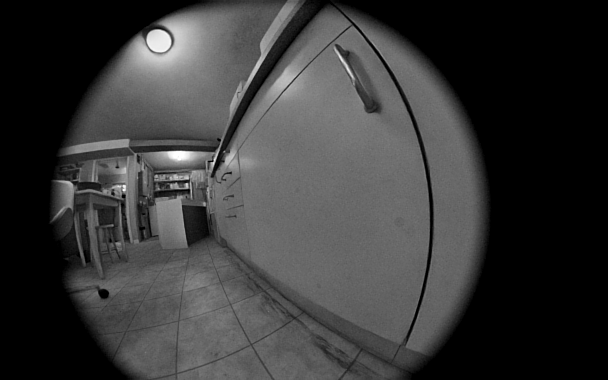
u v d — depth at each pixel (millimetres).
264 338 299
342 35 110
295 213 303
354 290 184
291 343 271
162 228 1493
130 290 490
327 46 142
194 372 174
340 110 168
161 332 280
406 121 97
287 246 344
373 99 121
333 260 222
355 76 103
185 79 1074
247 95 398
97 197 616
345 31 102
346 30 100
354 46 106
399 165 118
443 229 80
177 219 1517
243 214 620
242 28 631
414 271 107
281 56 244
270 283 605
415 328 90
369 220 162
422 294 103
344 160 184
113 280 553
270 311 420
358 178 169
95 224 1522
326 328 301
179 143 2330
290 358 224
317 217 248
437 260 84
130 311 335
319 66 171
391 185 130
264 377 178
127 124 1356
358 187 171
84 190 475
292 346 261
